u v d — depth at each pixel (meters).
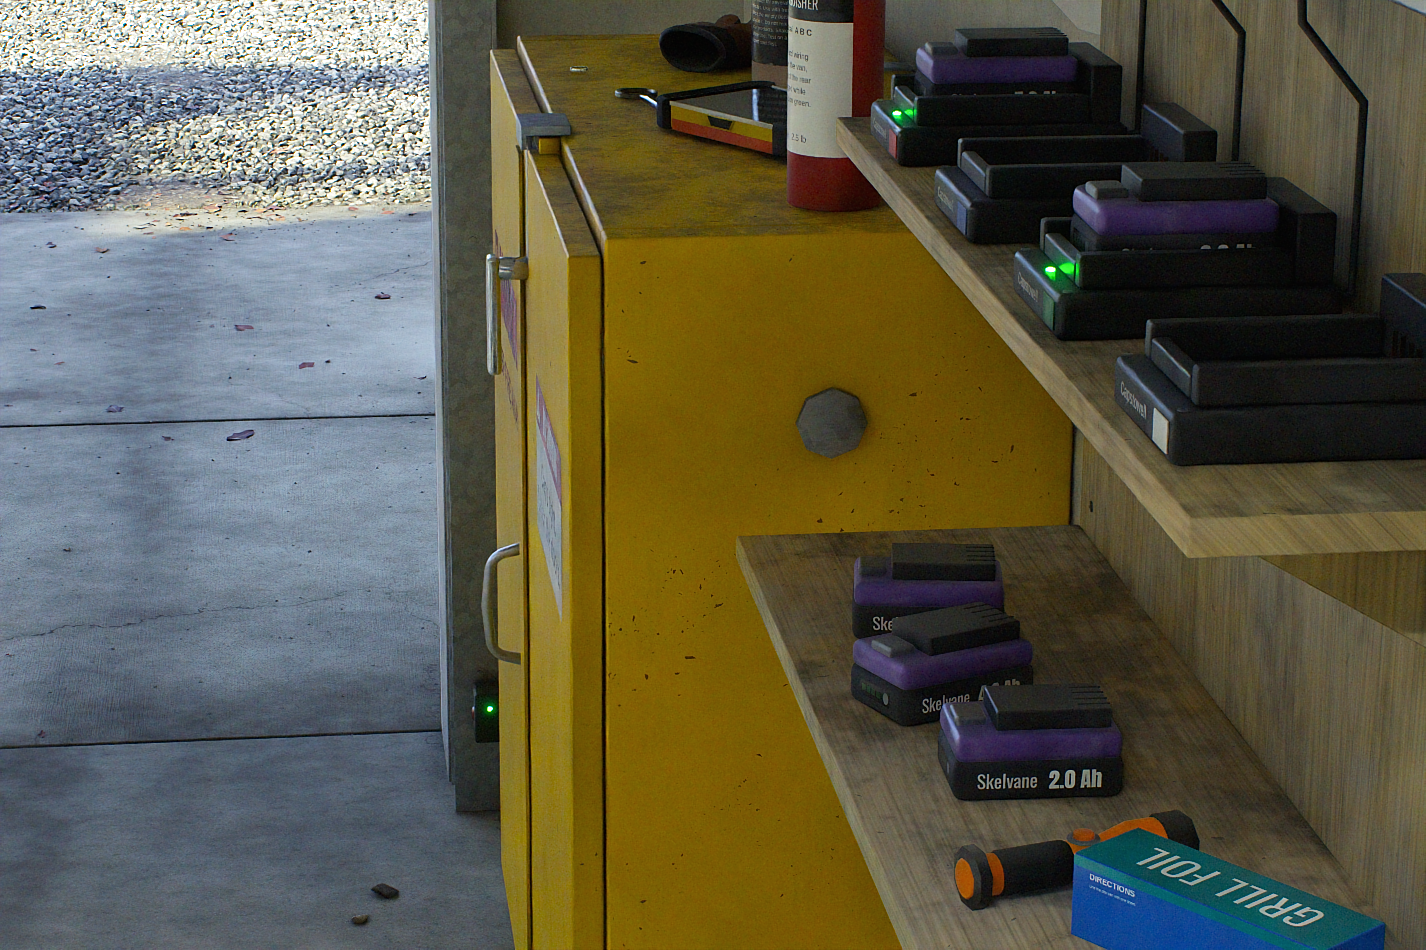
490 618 3.508
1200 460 1.726
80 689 4.905
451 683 4.510
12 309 7.158
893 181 2.439
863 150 2.560
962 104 2.485
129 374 6.642
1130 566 2.647
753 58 3.492
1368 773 2.063
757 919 3.005
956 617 2.395
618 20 4.281
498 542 3.971
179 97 9.686
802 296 2.837
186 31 10.846
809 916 3.011
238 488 5.893
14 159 8.757
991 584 2.513
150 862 4.291
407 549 5.561
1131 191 2.022
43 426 6.288
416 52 10.458
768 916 3.005
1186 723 2.364
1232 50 2.313
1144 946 1.971
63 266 7.554
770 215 2.891
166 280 7.428
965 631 2.367
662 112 3.243
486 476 4.328
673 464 2.866
